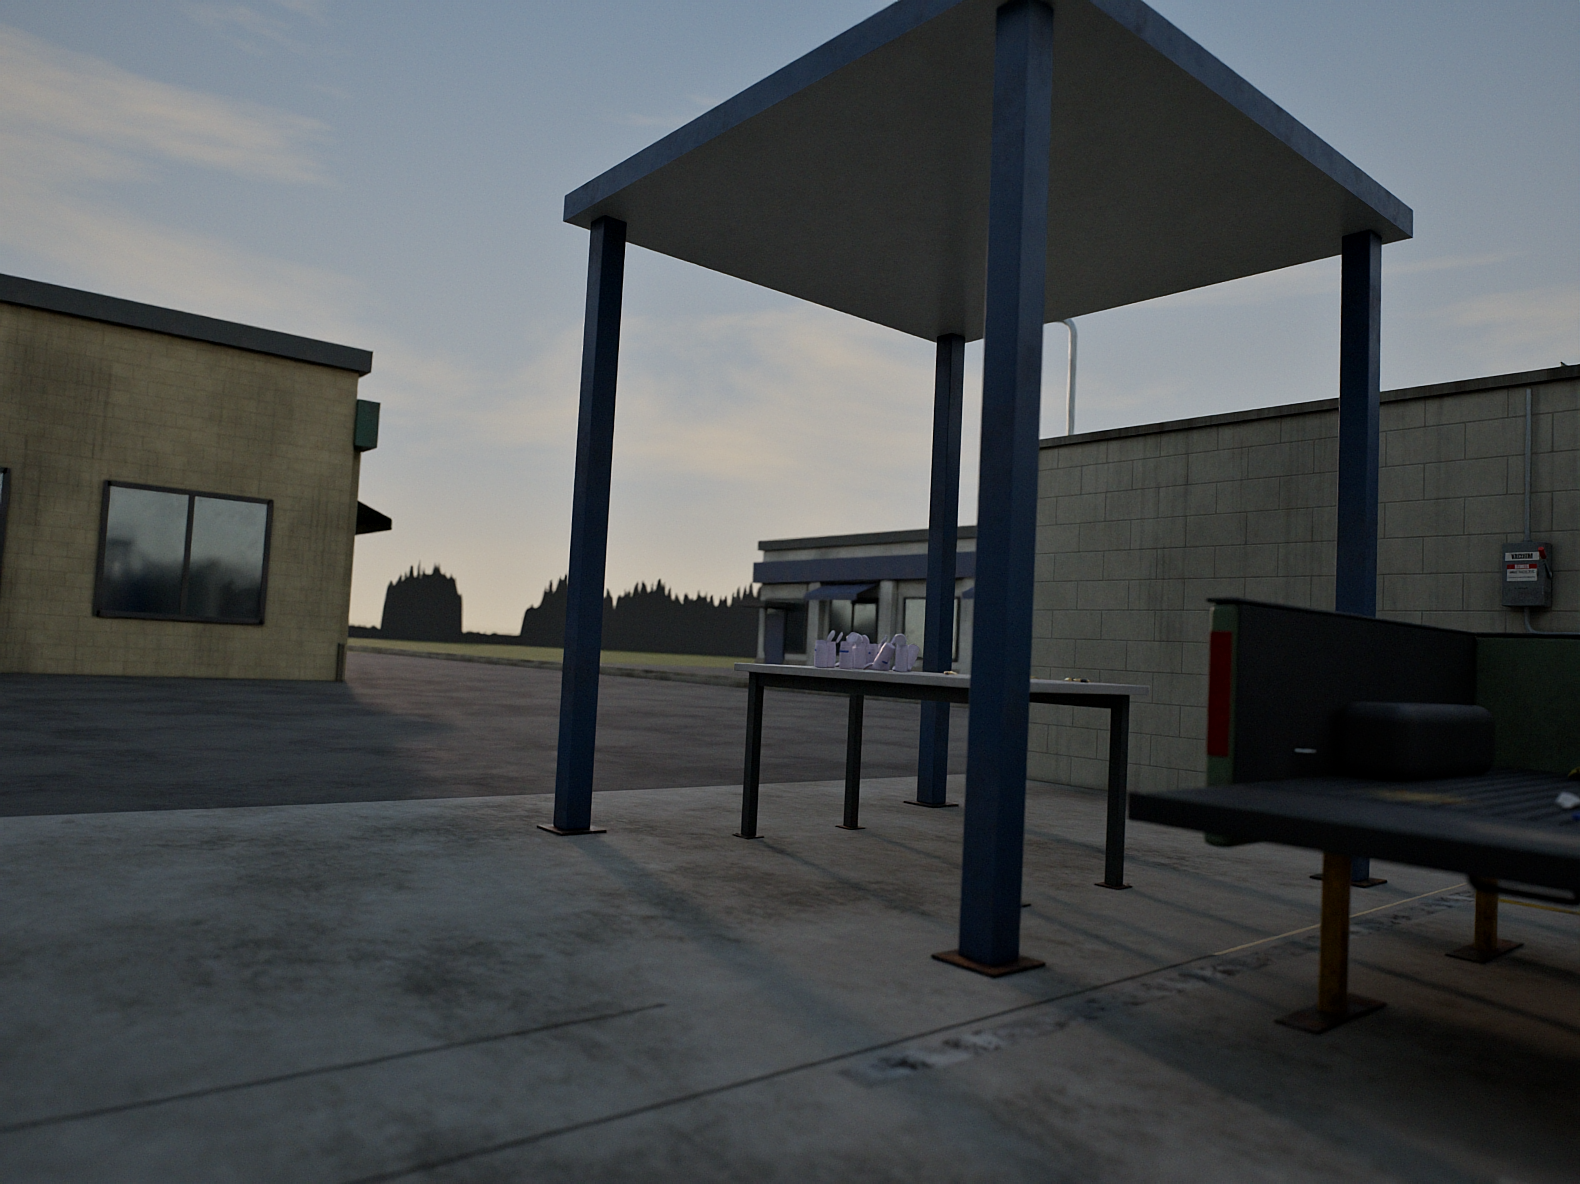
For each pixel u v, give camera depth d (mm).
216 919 2981
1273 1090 2133
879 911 3511
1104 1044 2358
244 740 7679
